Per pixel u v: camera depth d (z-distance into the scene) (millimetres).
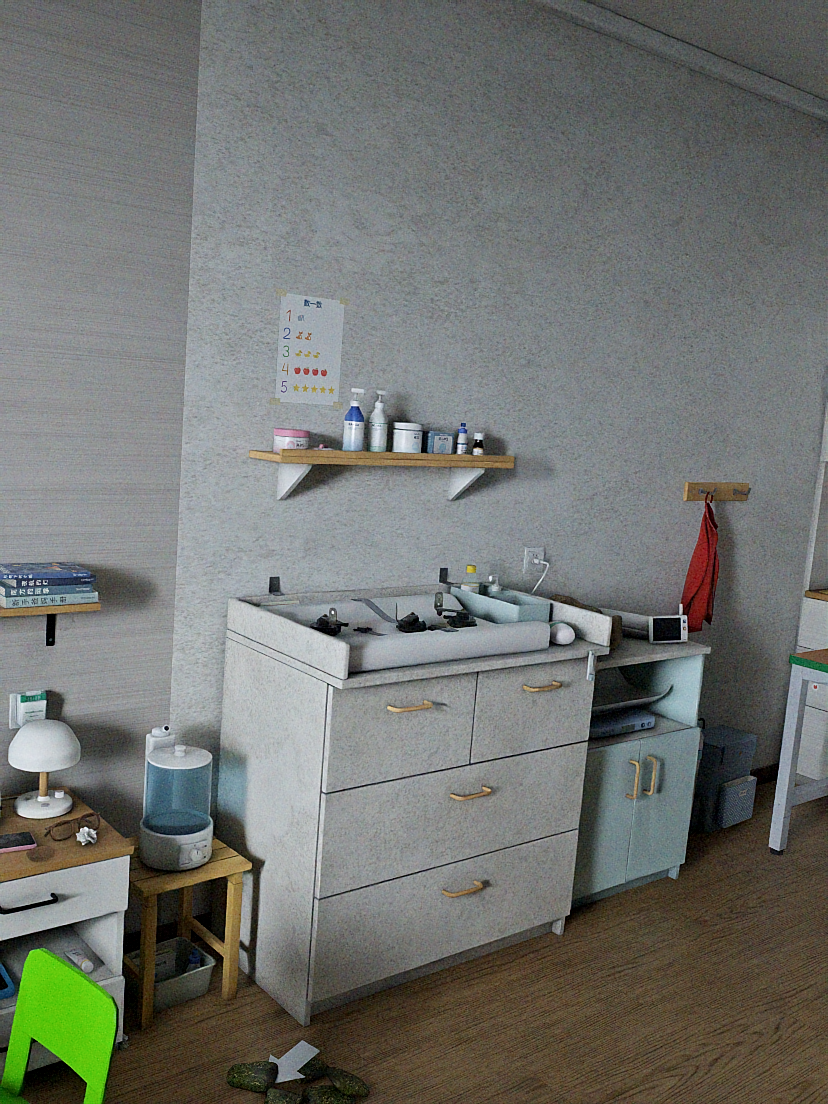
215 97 2630
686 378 3902
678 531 4020
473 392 3292
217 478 2805
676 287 3787
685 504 4019
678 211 3728
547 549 3605
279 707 2673
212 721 2916
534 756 2959
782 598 4523
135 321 2599
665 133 3624
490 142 3174
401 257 3046
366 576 3156
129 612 2715
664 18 3344
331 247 2901
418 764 2699
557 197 3373
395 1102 2384
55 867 2252
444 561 3333
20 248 2408
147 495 2692
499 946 3075
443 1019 2714
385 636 2607
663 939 3213
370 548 3149
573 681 3008
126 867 2357
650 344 3753
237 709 2838
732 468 4161
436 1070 2508
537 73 3241
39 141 2396
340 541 3078
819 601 4516
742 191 3923
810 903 3530
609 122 3457
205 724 2904
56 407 2516
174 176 2600
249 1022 2637
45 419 2505
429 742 2710
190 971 2684
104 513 2631
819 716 4534
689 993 2926
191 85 2588
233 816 2874
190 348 2698
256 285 2782
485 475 3379
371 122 2913
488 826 2893
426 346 3153
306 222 2841
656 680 3661
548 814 3035
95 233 2505
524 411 3436
